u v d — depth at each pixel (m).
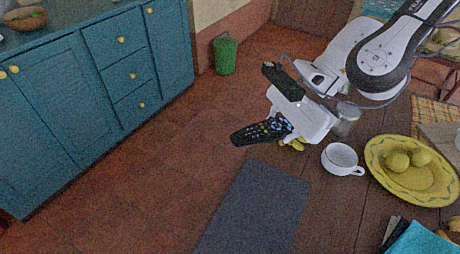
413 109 0.907
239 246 0.547
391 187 0.644
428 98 0.960
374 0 2.386
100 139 1.498
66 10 1.213
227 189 0.652
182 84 2.023
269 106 2.056
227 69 2.331
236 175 0.684
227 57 2.229
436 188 0.651
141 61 1.540
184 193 1.467
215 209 0.611
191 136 1.794
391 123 0.851
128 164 1.605
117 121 1.590
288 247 0.547
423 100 0.948
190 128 1.851
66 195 1.436
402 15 0.386
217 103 2.067
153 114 1.901
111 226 1.315
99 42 1.243
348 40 0.491
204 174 1.566
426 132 0.800
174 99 2.065
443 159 0.714
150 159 1.641
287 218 0.595
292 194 0.642
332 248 0.551
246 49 2.748
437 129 0.812
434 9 0.367
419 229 0.559
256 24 3.031
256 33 3.051
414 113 0.890
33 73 1.039
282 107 0.602
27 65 1.004
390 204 0.631
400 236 0.555
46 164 1.261
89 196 1.436
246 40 2.907
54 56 1.089
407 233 0.555
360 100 0.938
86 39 1.178
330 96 0.508
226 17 2.364
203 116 1.949
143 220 1.344
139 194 1.454
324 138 0.792
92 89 1.313
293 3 3.017
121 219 1.344
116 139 1.646
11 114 1.029
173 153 1.679
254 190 0.648
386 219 0.602
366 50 0.395
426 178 0.683
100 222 1.329
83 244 1.246
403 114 0.887
